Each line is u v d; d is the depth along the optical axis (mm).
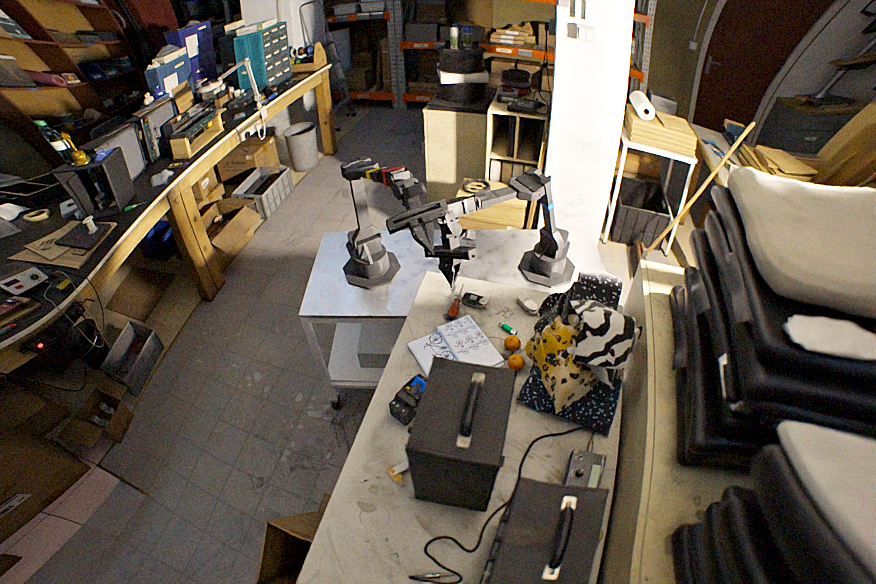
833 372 455
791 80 3260
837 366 448
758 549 403
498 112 2164
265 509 1554
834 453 372
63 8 3320
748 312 540
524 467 925
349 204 3124
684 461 693
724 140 2276
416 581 729
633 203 2894
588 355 887
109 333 2260
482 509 828
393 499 880
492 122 2294
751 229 607
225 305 2435
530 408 1039
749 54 3217
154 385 1992
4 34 2777
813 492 354
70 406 1837
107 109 3575
